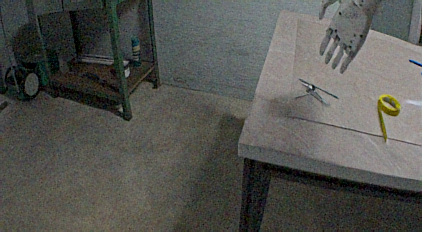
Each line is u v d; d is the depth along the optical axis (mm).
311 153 464
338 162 441
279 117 551
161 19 1942
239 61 1855
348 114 543
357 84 642
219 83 2002
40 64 2245
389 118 522
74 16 2230
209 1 1735
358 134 493
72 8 1574
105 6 1488
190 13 1830
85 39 2354
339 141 482
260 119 548
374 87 629
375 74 687
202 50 1931
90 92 1892
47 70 2028
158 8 1908
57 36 2512
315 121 531
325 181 479
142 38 2089
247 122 543
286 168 496
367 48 839
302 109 565
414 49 886
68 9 1593
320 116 543
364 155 446
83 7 1532
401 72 703
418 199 401
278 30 947
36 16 1786
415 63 764
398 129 489
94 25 2229
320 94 608
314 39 879
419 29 997
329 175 454
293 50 808
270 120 544
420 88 625
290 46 832
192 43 1936
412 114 528
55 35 2520
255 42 1744
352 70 703
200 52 1945
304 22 1023
